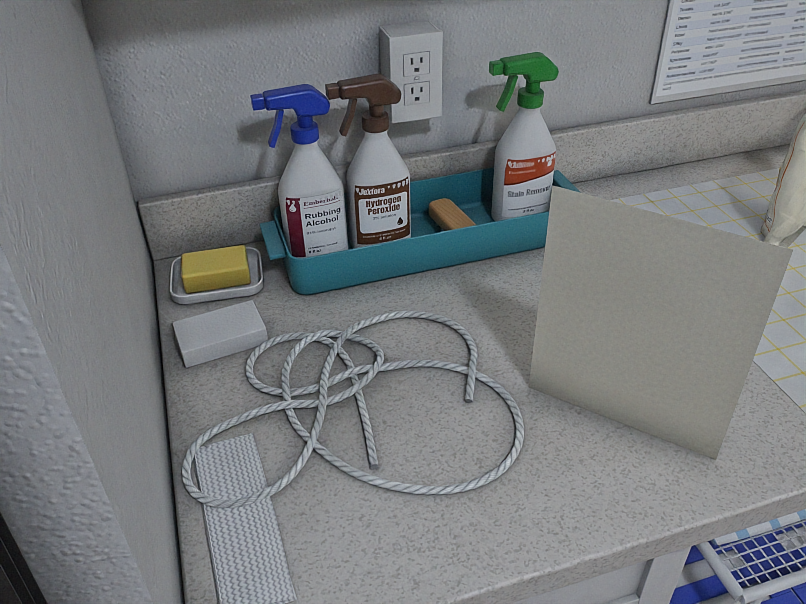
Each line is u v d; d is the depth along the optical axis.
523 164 1.010
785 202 0.974
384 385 0.836
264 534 0.684
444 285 0.978
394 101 0.915
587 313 0.729
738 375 0.675
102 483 0.432
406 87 0.962
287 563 0.664
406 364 0.853
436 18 0.972
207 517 0.702
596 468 0.739
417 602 0.632
